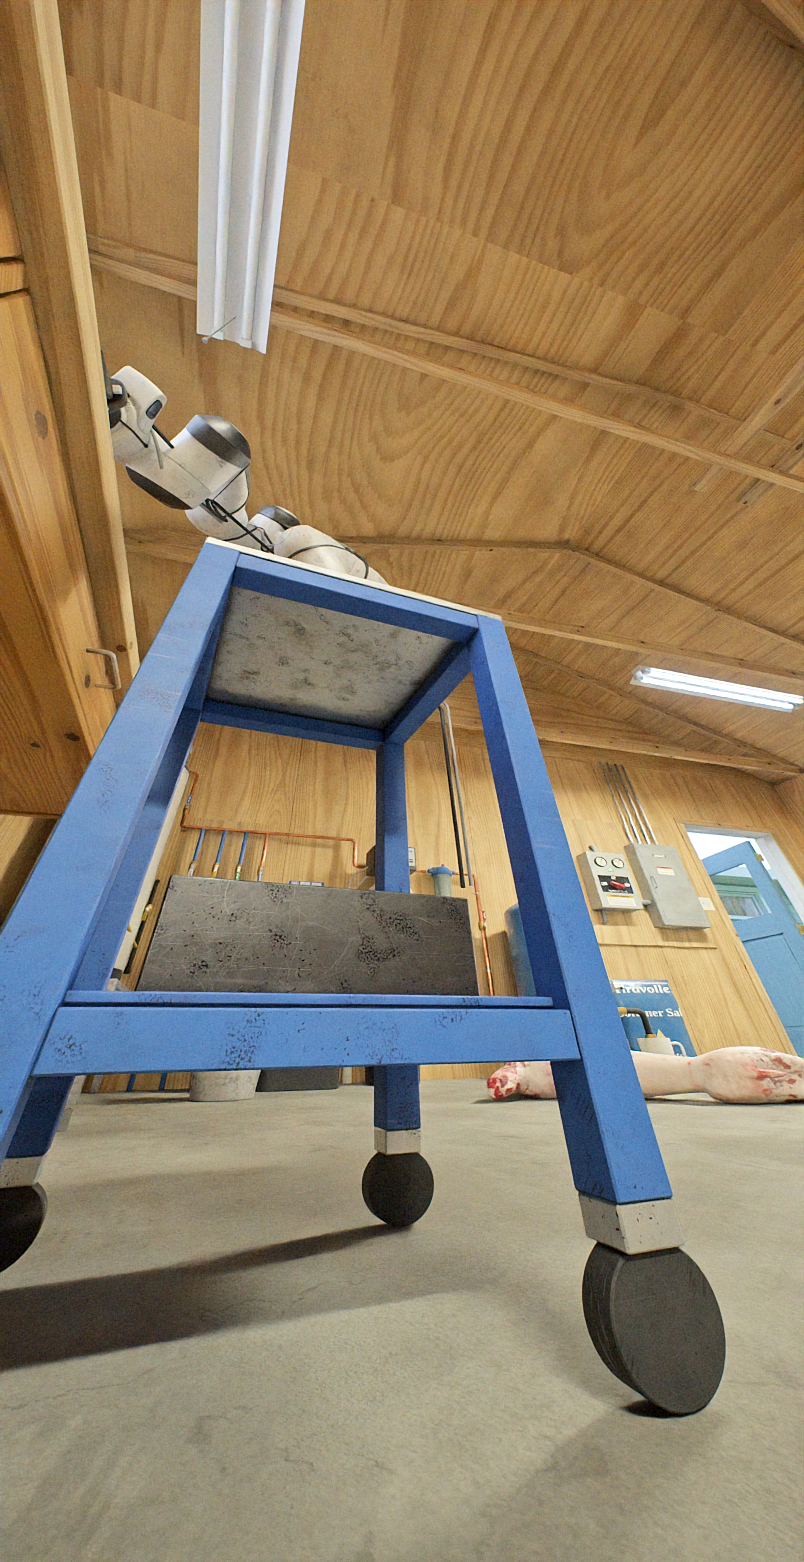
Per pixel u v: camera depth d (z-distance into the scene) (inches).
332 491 109.56
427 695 32.26
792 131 82.26
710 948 137.77
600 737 170.36
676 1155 31.42
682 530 144.19
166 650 18.13
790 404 116.68
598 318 97.76
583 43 64.79
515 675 24.97
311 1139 38.74
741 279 101.82
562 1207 21.99
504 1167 29.14
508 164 72.53
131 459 30.85
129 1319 13.51
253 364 82.64
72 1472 8.66
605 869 140.04
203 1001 11.93
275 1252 17.72
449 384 98.20
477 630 27.27
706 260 95.70
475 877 129.78
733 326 110.76
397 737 36.64
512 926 114.31
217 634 27.26
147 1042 10.53
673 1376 9.97
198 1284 15.43
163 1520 7.76
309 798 136.50
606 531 151.83
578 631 123.30
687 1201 22.52
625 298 96.29
